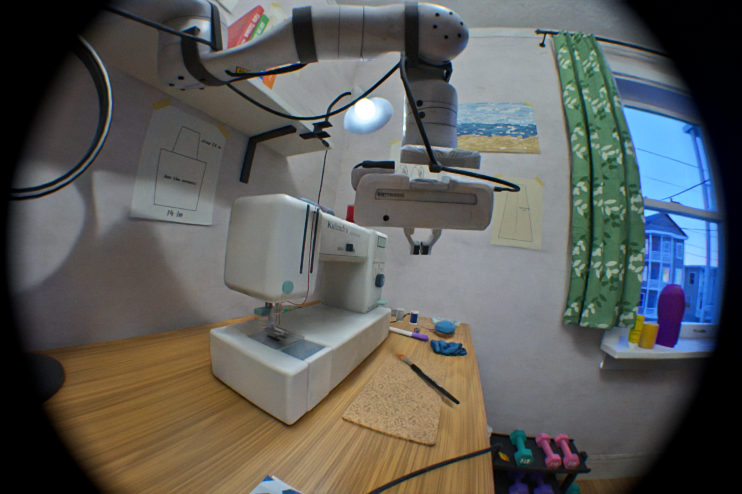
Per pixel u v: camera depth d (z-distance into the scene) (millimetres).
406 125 251
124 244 296
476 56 798
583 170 563
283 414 212
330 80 857
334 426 228
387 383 340
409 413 261
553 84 659
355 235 426
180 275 418
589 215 596
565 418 576
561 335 635
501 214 758
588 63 494
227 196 521
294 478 142
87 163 159
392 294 908
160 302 371
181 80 174
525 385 668
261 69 210
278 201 237
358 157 1008
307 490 131
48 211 158
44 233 154
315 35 175
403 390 320
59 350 156
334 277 525
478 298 776
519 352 695
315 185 882
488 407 714
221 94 348
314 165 857
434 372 386
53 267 171
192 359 301
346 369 342
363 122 520
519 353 695
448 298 820
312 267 293
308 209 273
